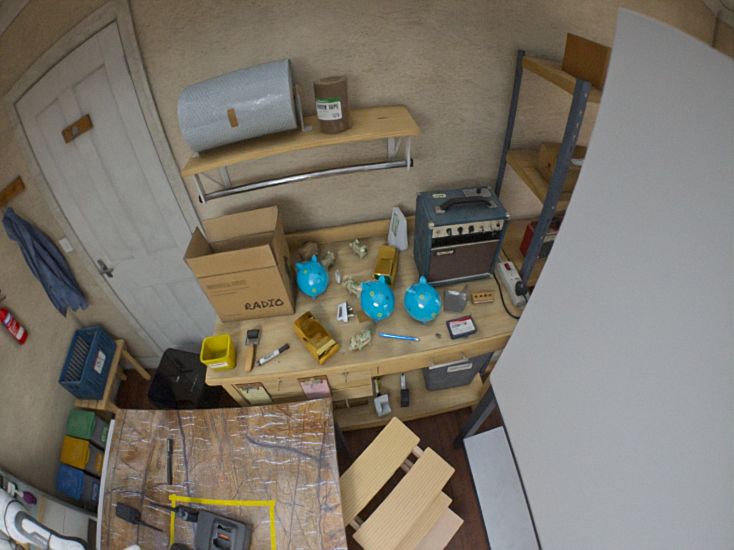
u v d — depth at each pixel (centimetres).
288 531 73.9
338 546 71.2
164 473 82.3
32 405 89.9
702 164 19.6
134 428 92.2
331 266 126.8
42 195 86.1
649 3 63.5
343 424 150.8
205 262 88.2
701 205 21.1
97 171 91.2
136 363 174.2
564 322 55.9
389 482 146.3
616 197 37.3
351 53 86.8
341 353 100.3
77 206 98.7
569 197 92.2
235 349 100.6
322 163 113.6
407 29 82.9
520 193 135.7
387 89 97.1
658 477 26.9
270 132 84.2
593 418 46.1
